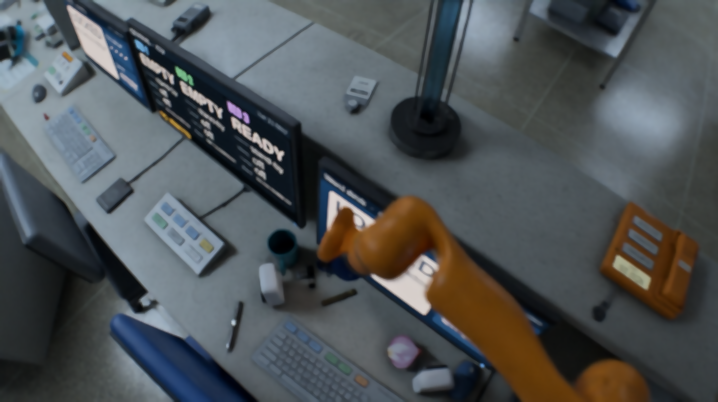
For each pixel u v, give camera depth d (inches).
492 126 37.16
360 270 24.07
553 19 101.81
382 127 36.80
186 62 34.19
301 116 37.39
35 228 36.54
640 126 96.27
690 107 101.46
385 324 41.67
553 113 97.24
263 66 41.00
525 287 29.55
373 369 39.24
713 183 87.14
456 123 35.36
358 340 40.78
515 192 33.41
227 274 44.24
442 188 33.52
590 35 99.01
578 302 28.37
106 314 69.64
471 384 37.16
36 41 67.60
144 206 48.53
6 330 55.11
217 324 41.30
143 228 46.95
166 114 46.72
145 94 47.61
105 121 55.97
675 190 85.75
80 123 55.23
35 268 64.13
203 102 37.20
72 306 70.03
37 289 64.24
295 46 42.69
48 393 61.16
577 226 31.75
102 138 54.26
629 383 14.47
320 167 31.45
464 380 37.21
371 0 120.70
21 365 63.28
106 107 57.47
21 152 89.56
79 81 60.23
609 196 33.33
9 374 62.15
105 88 59.69
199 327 41.05
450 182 33.83
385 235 17.81
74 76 58.94
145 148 53.27
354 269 25.13
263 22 45.07
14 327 57.13
